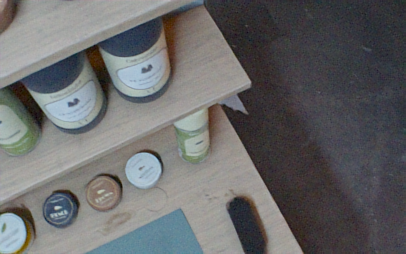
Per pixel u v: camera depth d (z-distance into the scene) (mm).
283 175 1949
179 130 912
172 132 1096
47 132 734
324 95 2068
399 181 1928
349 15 2209
